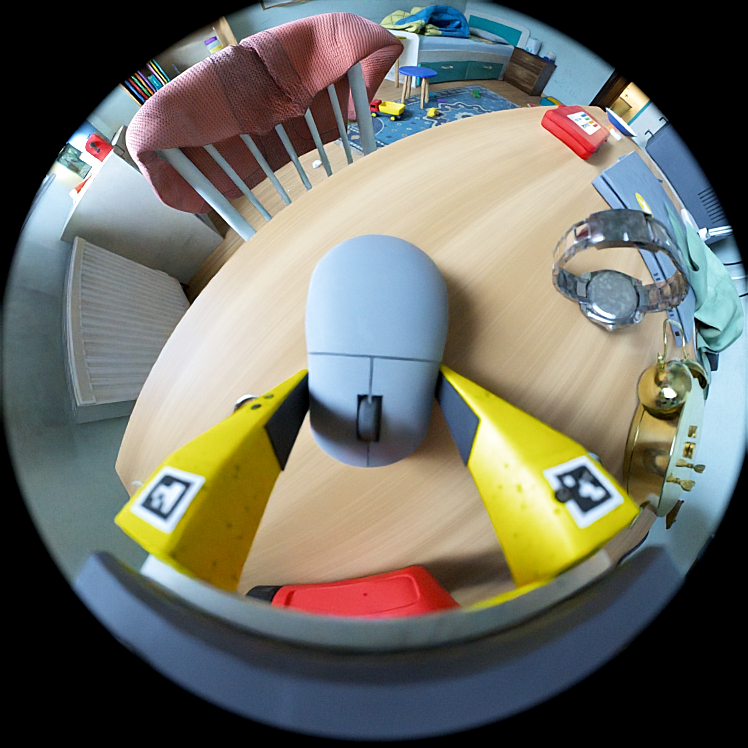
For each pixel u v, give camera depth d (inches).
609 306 3.37
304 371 3.71
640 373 4.04
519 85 31.23
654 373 3.10
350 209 4.46
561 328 4.22
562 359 4.21
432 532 4.25
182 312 26.51
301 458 4.40
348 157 13.51
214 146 7.37
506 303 4.29
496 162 4.35
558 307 4.23
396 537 4.28
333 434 3.19
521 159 4.32
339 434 3.16
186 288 35.31
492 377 4.28
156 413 4.59
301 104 6.84
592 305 3.77
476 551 4.19
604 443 4.08
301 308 4.45
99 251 11.49
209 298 4.56
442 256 4.36
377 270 2.92
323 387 3.02
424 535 4.26
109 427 9.67
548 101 28.41
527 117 4.32
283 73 4.37
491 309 4.30
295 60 3.78
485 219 4.34
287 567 4.36
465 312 4.33
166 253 25.77
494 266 4.32
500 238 4.32
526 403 4.24
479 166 4.37
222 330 4.52
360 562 4.30
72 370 6.16
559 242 3.31
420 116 33.94
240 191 12.36
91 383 7.77
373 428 2.88
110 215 11.28
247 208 35.11
